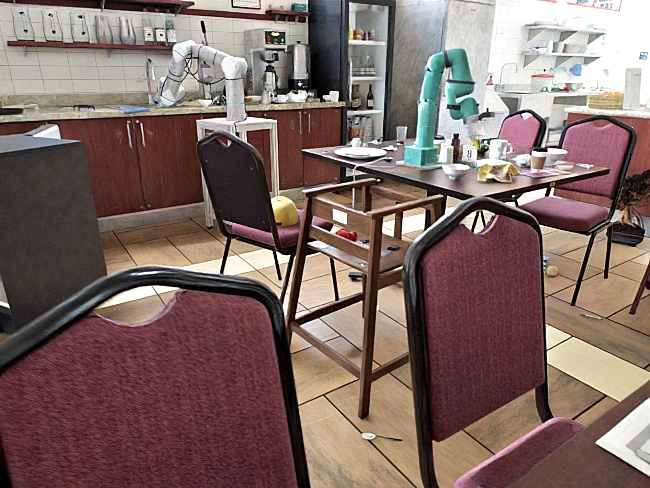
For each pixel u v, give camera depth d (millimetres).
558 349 2063
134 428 554
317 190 1776
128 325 563
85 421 523
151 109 3380
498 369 926
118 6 3643
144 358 556
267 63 4154
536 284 971
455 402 866
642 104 4092
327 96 4337
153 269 572
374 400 1739
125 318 2306
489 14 4818
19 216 2027
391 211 1532
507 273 914
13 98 3453
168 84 3381
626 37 7966
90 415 525
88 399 523
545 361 1042
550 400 1743
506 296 919
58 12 3459
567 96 6918
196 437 601
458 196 1716
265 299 664
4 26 3309
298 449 717
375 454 1494
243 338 629
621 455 533
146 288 2624
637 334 2183
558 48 6647
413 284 806
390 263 1657
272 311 673
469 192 1704
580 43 7258
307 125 4182
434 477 876
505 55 6368
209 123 3222
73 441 517
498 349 921
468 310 862
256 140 3947
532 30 6433
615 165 2542
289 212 2195
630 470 518
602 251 3189
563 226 2362
